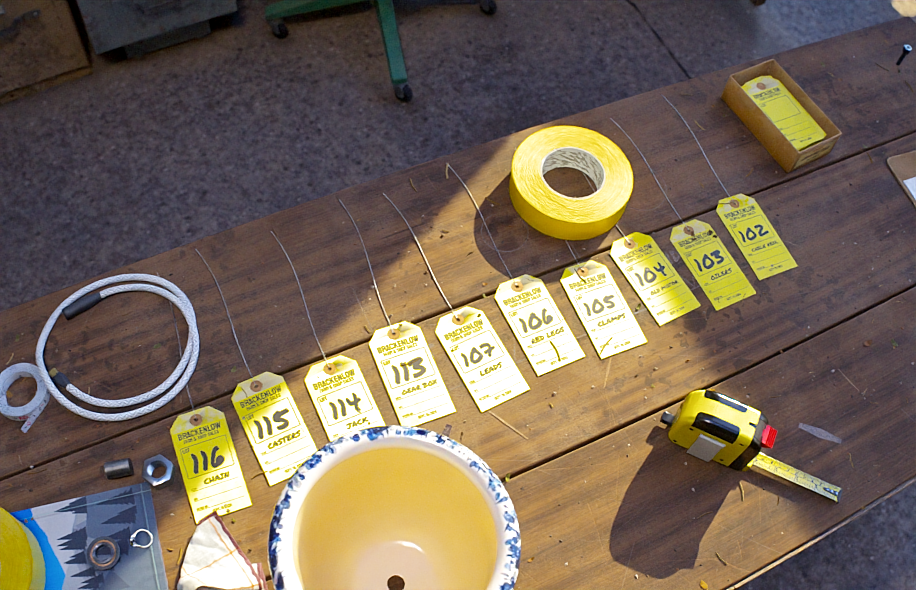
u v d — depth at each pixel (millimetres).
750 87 1160
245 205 2056
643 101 1175
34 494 853
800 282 1045
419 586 828
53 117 2160
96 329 953
